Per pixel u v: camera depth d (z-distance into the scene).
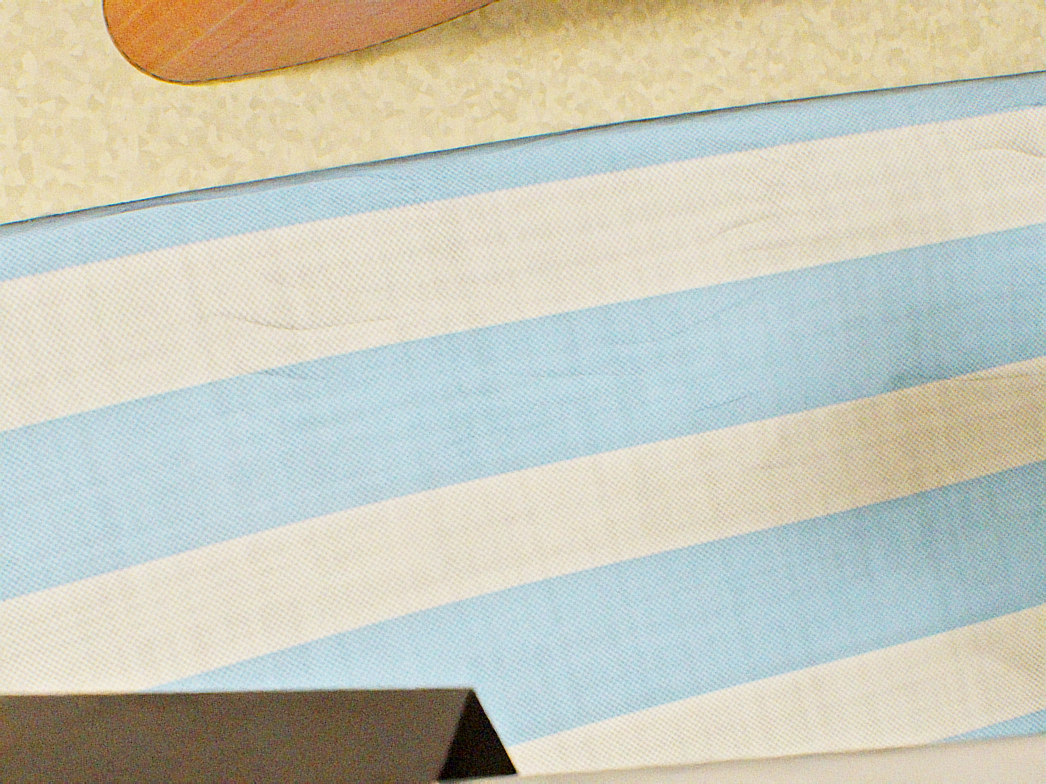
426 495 0.380
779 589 0.404
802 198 0.397
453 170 0.379
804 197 0.398
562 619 0.391
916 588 0.414
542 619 0.389
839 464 0.407
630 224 0.389
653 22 0.392
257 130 0.369
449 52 0.379
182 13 0.314
